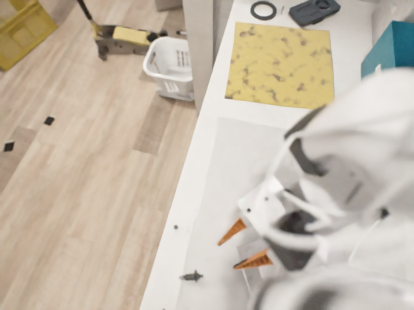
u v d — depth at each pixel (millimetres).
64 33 1952
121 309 1190
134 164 1498
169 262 448
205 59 1090
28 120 1625
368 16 713
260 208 166
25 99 1694
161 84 1556
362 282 199
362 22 703
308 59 644
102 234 1332
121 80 1761
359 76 623
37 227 1347
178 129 1597
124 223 1355
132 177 1464
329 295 78
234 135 553
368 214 144
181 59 1669
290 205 276
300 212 241
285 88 606
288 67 633
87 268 1263
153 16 2030
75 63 1825
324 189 242
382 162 149
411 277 438
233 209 487
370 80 157
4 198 1412
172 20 2011
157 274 440
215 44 1052
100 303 1200
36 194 1422
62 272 1256
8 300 1205
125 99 1694
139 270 1260
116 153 1528
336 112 172
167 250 457
